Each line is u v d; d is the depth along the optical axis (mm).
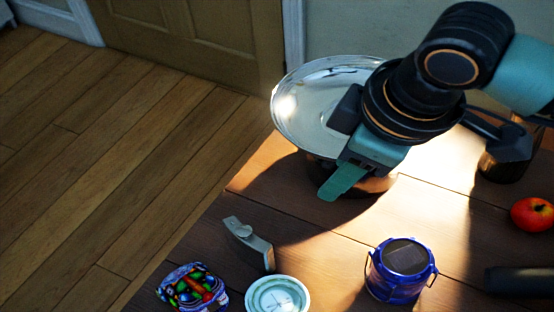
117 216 1899
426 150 1113
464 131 1139
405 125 391
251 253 905
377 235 1004
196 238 1013
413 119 402
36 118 2179
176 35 2101
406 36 1592
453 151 1110
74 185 1982
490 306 918
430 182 1068
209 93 2227
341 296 938
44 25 2460
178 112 2171
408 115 437
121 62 2351
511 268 898
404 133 399
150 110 2183
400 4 1507
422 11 1493
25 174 2019
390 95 401
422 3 1472
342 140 936
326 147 926
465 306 920
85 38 2384
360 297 935
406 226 1013
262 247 879
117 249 1823
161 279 968
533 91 331
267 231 1017
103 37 2353
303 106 981
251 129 2107
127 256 1807
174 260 988
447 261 969
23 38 2467
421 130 393
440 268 962
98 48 2409
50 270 1787
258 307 921
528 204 966
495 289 890
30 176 2013
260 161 1112
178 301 884
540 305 916
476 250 980
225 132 2102
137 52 2330
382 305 926
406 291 865
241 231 877
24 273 1783
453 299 928
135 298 948
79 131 2131
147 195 1946
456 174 1077
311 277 960
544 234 993
